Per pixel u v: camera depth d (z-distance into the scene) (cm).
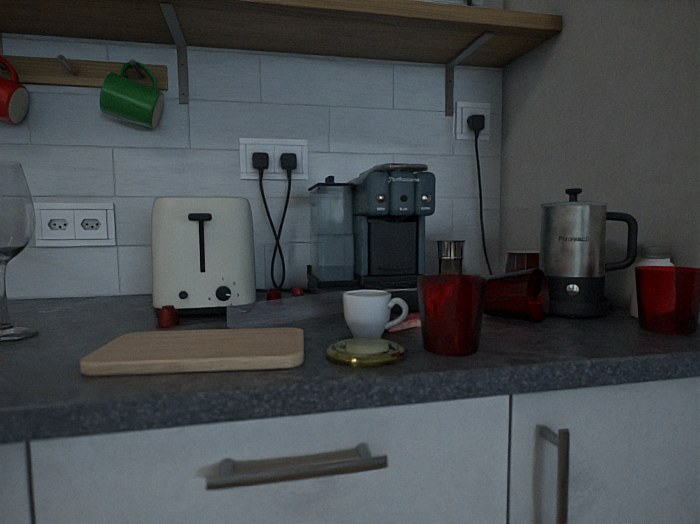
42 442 37.8
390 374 43.0
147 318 70.6
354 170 103.5
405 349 51.6
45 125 89.6
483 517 47.5
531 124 98.8
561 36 88.7
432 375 43.3
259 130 98.3
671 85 66.1
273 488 42.4
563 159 89.1
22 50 87.7
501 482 47.6
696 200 62.9
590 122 81.8
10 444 37.3
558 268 68.2
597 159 80.4
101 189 92.7
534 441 48.0
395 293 72.4
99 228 92.3
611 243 77.8
